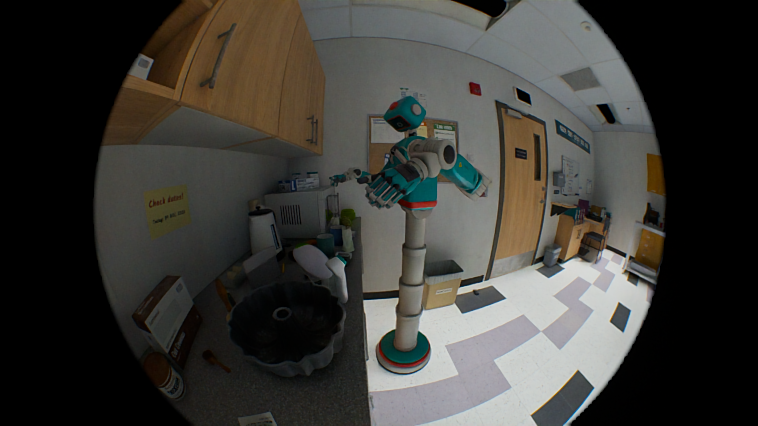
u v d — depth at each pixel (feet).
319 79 3.367
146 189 0.560
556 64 2.492
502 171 5.204
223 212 1.912
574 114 5.055
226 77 0.692
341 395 0.609
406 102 2.023
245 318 0.914
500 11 1.663
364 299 5.623
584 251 5.938
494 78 4.508
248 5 0.429
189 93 0.420
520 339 2.889
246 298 1.011
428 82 4.432
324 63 4.000
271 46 1.106
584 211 5.264
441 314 4.697
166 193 0.846
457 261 5.722
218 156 1.726
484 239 5.681
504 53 3.453
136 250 0.390
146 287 0.413
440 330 4.046
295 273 1.985
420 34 3.619
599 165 5.551
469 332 3.752
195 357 0.440
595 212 4.958
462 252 5.670
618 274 2.404
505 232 5.717
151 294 0.367
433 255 5.557
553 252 5.582
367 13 2.723
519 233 5.838
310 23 2.813
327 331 1.131
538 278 5.296
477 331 3.712
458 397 1.899
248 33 0.669
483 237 5.658
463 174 1.153
